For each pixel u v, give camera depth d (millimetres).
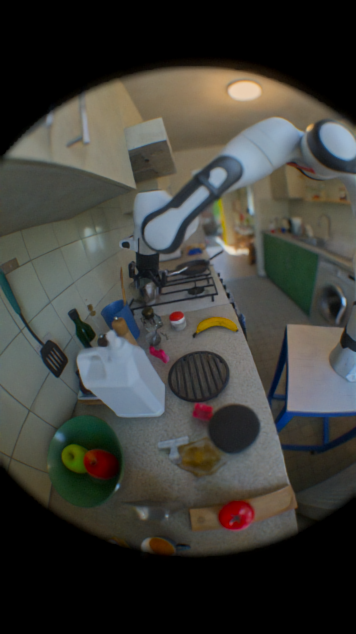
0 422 130
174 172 833
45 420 266
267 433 280
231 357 496
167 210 268
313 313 1606
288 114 649
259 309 2148
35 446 191
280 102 488
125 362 282
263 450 250
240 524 97
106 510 142
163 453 283
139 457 275
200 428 328
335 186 1062
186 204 258
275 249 2226
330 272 1187
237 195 4455
